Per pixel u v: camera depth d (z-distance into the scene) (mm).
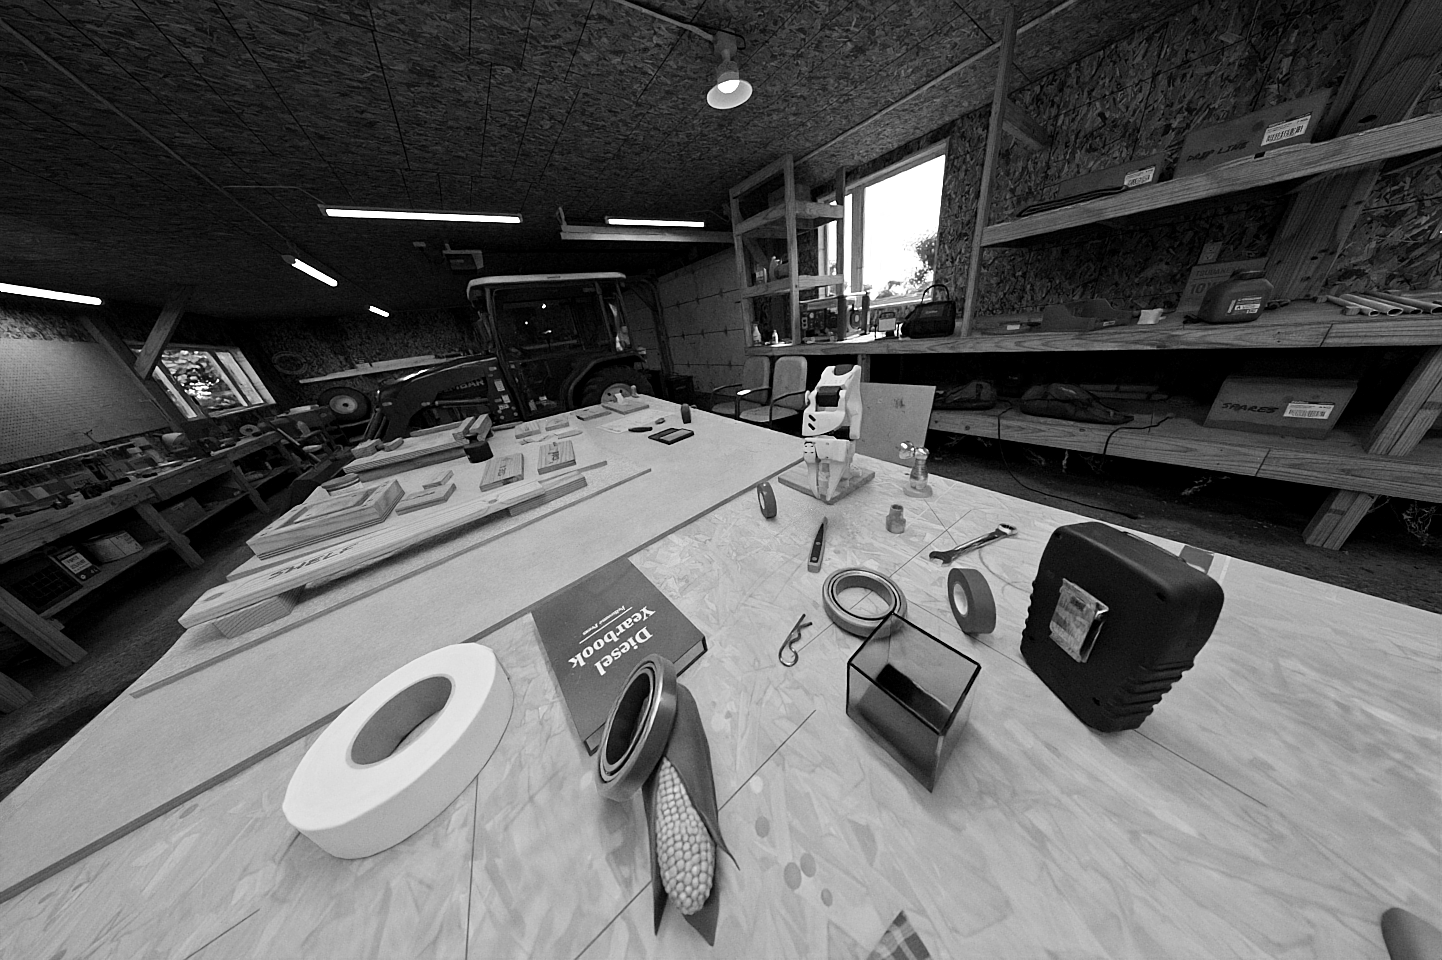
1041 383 2377
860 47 1712
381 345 7283
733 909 220
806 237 3916
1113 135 2083
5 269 2712
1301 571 1384
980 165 2585
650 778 250
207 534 3440
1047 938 195
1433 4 1209
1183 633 215
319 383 6856
